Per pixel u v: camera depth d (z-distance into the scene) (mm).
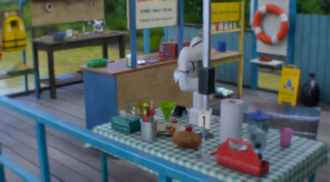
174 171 1434
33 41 6069
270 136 2393
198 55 2504
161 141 2336
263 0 6040
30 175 2355
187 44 4474
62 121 1952
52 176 3553
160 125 2548
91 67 3954
